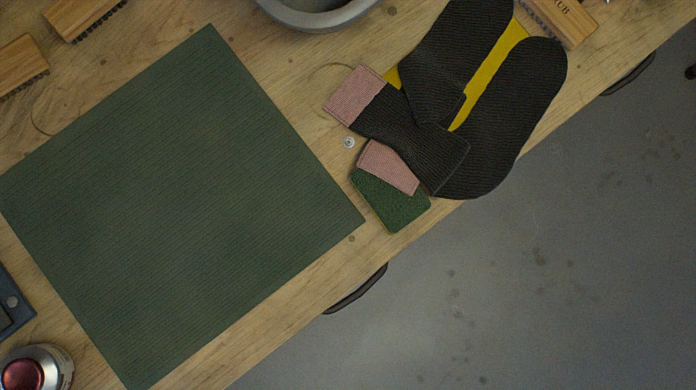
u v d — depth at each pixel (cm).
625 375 185.4
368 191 96.6
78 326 96.5
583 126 194.6
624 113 195.3
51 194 98.7
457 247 189.3
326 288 97.9
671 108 195.8
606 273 189.1
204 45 102.1
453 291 187.6
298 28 88.1
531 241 189.9
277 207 99.0
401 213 96.3
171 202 98.8
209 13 103.1
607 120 195.0
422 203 96.5
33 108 100.6
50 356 89.8
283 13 87.6
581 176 192.6
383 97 101.0
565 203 191.5
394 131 99.6
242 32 102.8
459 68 101.7
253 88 101.3
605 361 185.8
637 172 193.1
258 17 103.1
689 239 190.8
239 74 101.5
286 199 99.1
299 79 101.9
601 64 103.1
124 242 97.8
